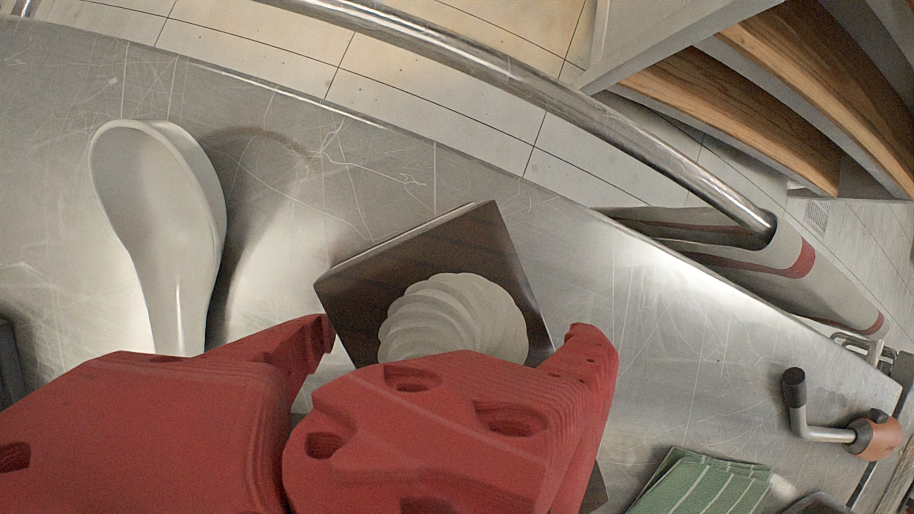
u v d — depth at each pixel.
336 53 0.912
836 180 0.980
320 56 0.905
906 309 1.694
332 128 0.123
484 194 0.135
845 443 0.200
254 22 0.858
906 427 0.281
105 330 0.115
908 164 0.648
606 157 1.075
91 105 0.103
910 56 0.272
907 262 1.614
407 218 0.131
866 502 0.286
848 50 0.544
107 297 0.114
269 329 0.081
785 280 0.224
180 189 0.104
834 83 0.539
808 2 0.506
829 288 0.200
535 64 1.004
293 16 0.875
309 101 0.120
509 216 0.137
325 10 0.131
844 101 0.551
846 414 0.213
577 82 0.910
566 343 0.076
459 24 0.955
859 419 0.205
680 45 0.552
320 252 0.128
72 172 0.105
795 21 0.502
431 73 0.961
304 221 0.125
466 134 0.999
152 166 0.097
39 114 0.098
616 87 0.829
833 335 0.555
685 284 0.155
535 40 0.995
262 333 0.077
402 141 0.128
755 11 0.384
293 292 0.128
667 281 0.153
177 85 0.110
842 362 0.198
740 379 0.172
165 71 0.108
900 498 0.373
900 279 1.605
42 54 0.093
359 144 0.125
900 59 0.492
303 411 0.133
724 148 1.152
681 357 0.160
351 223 0.128
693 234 0.333
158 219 0.110
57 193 0.104
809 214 1.287
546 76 0.149
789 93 0.555
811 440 0.185
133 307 0.117
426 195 0.131
